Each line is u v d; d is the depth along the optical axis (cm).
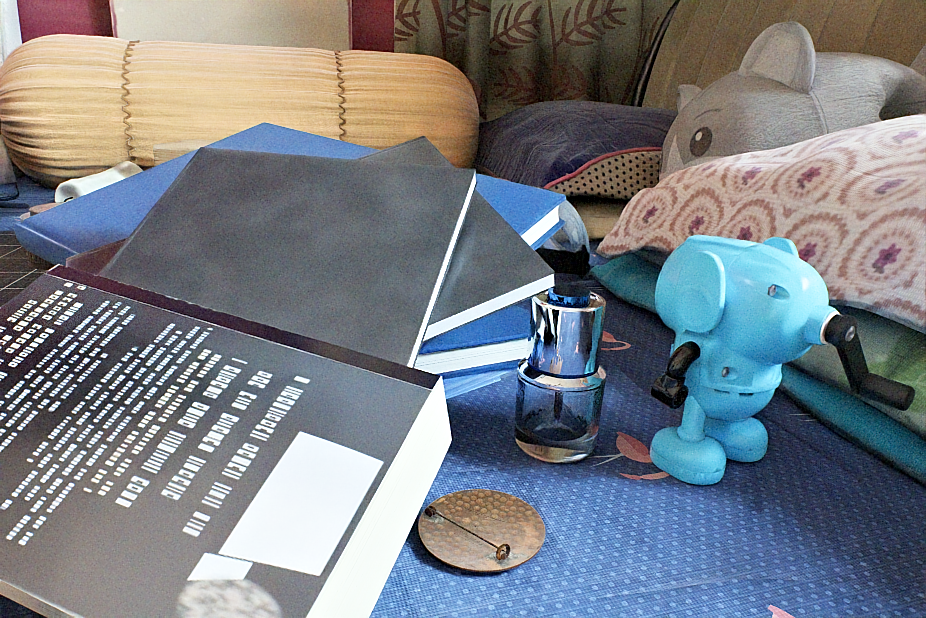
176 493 19.1
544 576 25.3
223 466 19.7
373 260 31.8
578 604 24.0
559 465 32.8
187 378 22.2
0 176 88.9
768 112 64.7
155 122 94.4
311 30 124.2
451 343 38.9
